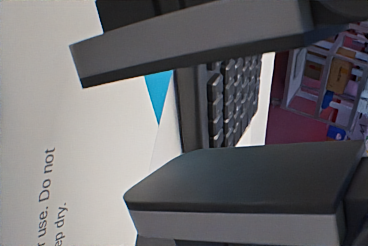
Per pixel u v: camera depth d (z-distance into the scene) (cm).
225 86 31.2
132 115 12.5
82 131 10.3
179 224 5.5
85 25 8.9
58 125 9.3
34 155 8.7
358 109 373.7
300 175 5.5
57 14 7.9
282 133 488.2
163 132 28.4
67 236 11.1
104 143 11.5
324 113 811.8
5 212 8.3
